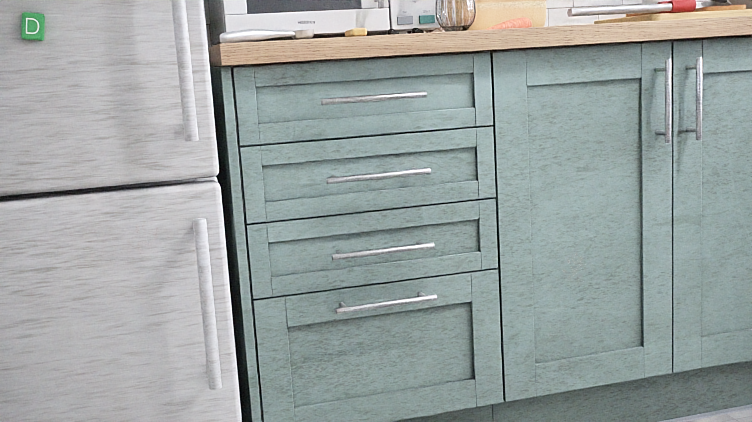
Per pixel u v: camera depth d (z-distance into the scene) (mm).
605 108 1770
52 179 1415
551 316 1808
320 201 1630
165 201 1469
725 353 1932
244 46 1520
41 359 1452
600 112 1769
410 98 1605
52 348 1455
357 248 1671
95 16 1396
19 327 1435
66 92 1401
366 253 1623
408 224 1684
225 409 1552
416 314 1725
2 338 1431
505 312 1769
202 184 1486
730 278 1916
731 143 1864
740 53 1828
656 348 1881
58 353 1458
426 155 1681
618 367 1862
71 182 1423
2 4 1356
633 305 1858
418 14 1814
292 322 1650
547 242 1780
